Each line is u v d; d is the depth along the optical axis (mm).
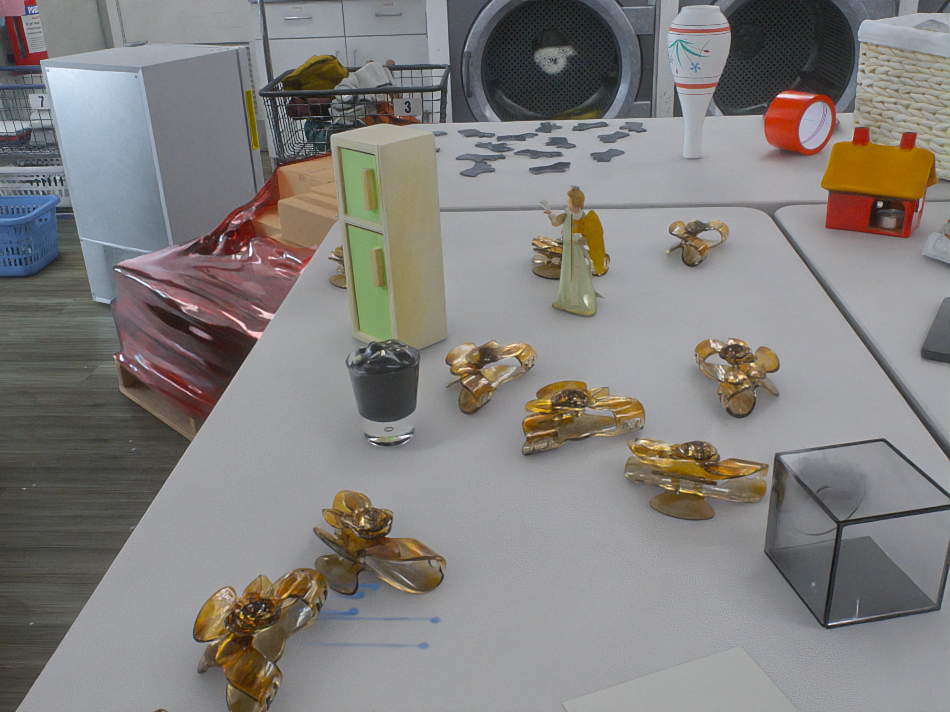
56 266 3841
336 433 799
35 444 2524
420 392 861
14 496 2297
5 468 2418
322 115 3629
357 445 779
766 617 575
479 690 530
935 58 1382
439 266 928
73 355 3038
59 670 557
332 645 567
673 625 571
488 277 1122
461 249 1219
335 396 860
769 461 733
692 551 636
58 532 2154
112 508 2234
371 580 621
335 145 888
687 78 1523
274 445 785
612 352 922
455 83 4167
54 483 2344
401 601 601
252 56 5353
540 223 1305
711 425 787
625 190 1438
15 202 3902
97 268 3340
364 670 547
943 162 1404
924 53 1398
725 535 650
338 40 4749
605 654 552
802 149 1570
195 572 636
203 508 705
